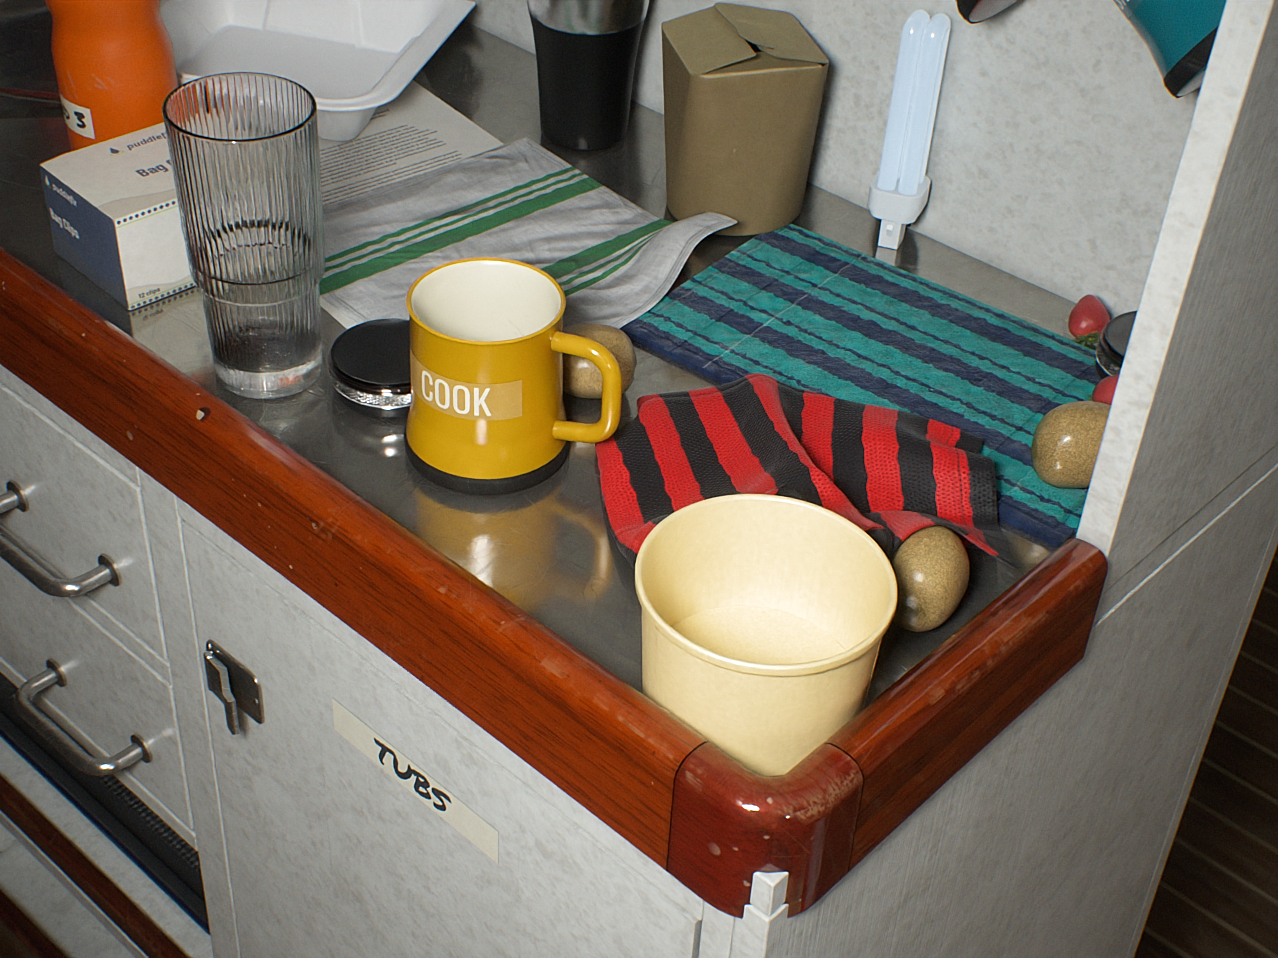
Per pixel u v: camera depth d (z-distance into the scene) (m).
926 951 0.926
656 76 1.250
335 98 1.243
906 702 0.758
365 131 1.223
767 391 0.953
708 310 1.055
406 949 1.014
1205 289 0.776
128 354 0.940
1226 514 0.967
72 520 1.087
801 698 0.737
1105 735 0.994
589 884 0.830
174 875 1.383
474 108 1.258
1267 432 0.951
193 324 1.028
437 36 1.243
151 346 1.008
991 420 0.977
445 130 1.229
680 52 1.085
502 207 1.147
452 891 0.939
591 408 0.978
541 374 0.887
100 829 1.434
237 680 1.014
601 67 1.168
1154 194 1.014
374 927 1.033
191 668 1.059
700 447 0.937
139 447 0.960
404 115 1.244
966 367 1.017
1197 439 0.868
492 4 1.340
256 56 1.291
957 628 0.848
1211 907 1.871
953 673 0.774
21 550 1.085
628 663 0.820
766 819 0.711
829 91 1.146
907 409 0.982
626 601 0.854
